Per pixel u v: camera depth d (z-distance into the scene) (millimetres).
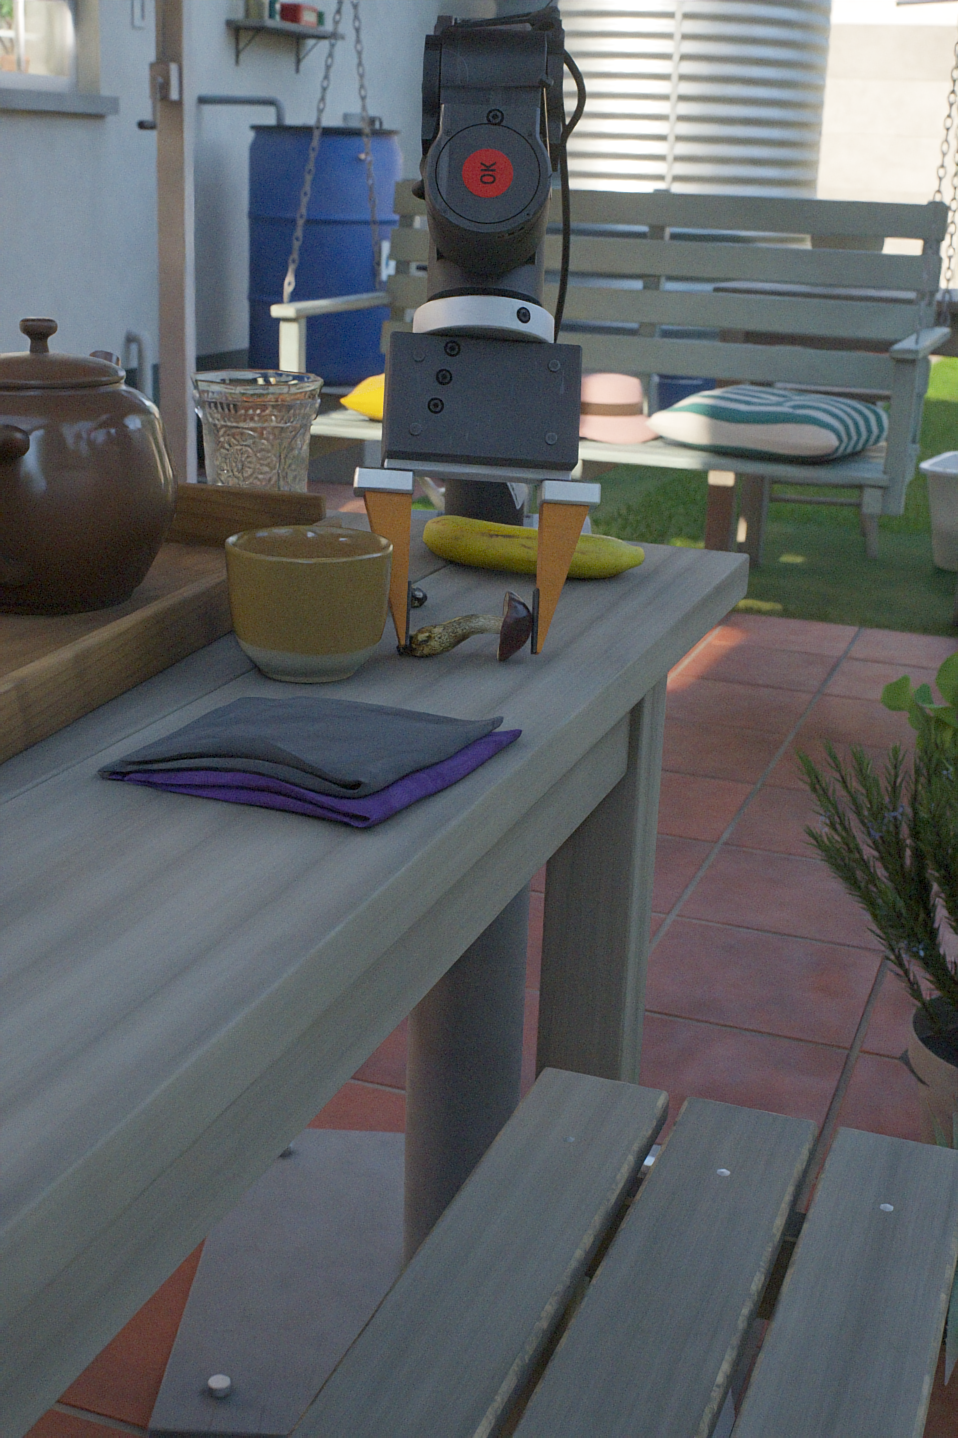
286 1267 1629
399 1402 817
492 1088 1529
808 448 3339
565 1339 865
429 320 871
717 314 3814
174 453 4613
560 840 995
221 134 5799
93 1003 517
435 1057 1521
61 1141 444
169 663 855
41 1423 1432
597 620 975
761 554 4677
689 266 3823
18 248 4836
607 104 6949
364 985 738
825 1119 1946
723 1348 863
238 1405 1444
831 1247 948
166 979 534
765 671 3687
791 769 3087
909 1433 807
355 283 5575
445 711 804
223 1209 635
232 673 851
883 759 3157
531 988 2233
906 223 3664
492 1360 848
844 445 3370
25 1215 416
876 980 2290
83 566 896
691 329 7168
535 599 881
